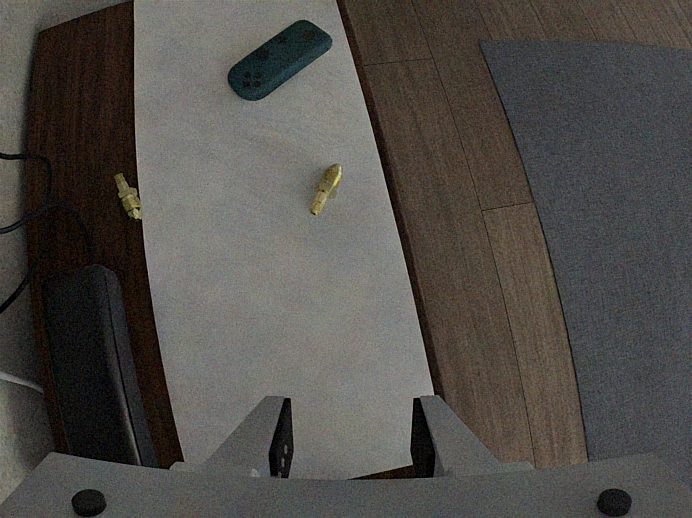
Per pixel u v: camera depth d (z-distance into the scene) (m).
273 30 0.552
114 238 0.500
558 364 1.074
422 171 1.128
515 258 1.109
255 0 0.557
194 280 0.497
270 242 0.509
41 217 0.498
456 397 1.049
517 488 0.071
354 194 0.523
